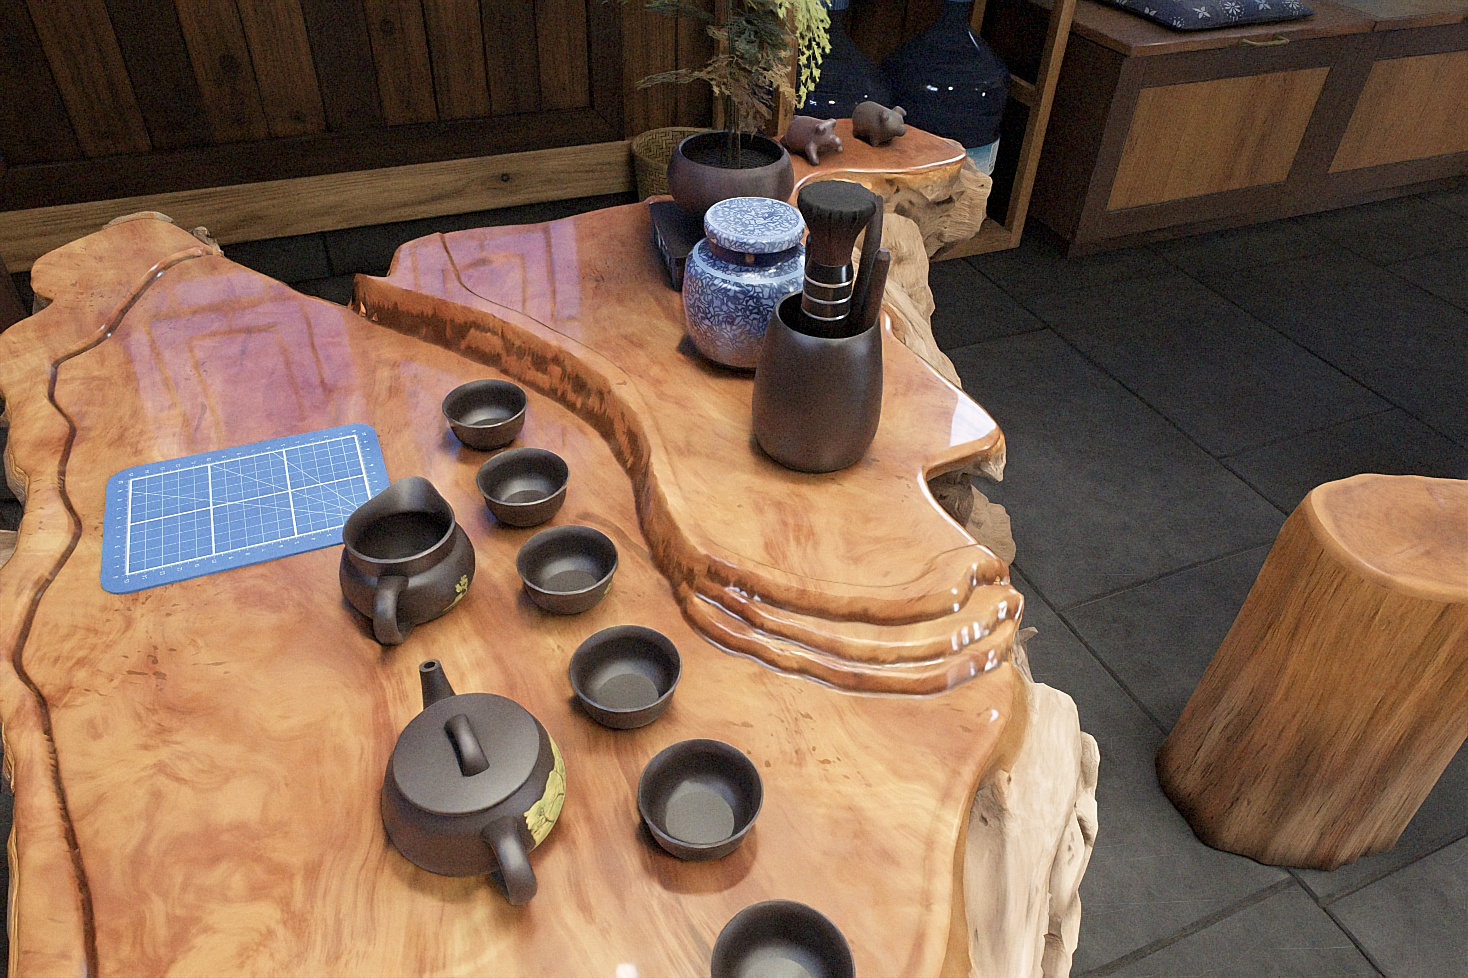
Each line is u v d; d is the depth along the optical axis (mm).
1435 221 2464
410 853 472
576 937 470
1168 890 1074
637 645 581
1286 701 981
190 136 1773
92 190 1746
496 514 671
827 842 513
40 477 698
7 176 1683
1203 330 2004
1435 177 2535
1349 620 902
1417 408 1818
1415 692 927
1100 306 2063
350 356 842
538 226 966
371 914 475
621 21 1934
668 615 630
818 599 599
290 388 803
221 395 791
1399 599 867
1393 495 950
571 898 485
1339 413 1795
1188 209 2244
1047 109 2060
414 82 1868
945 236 1191
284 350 845
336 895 481
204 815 511
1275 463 1670
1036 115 2065
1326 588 907
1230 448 1699
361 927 470
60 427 742
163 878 484
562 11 1898
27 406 760
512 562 661
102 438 745
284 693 571
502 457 695
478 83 1914
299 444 744
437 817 461
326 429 759
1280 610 965
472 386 761
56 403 777
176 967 452
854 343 627
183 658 588
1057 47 1980
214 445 743
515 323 820
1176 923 1046
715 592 621
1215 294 2124
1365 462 1683
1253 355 1938
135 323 868
